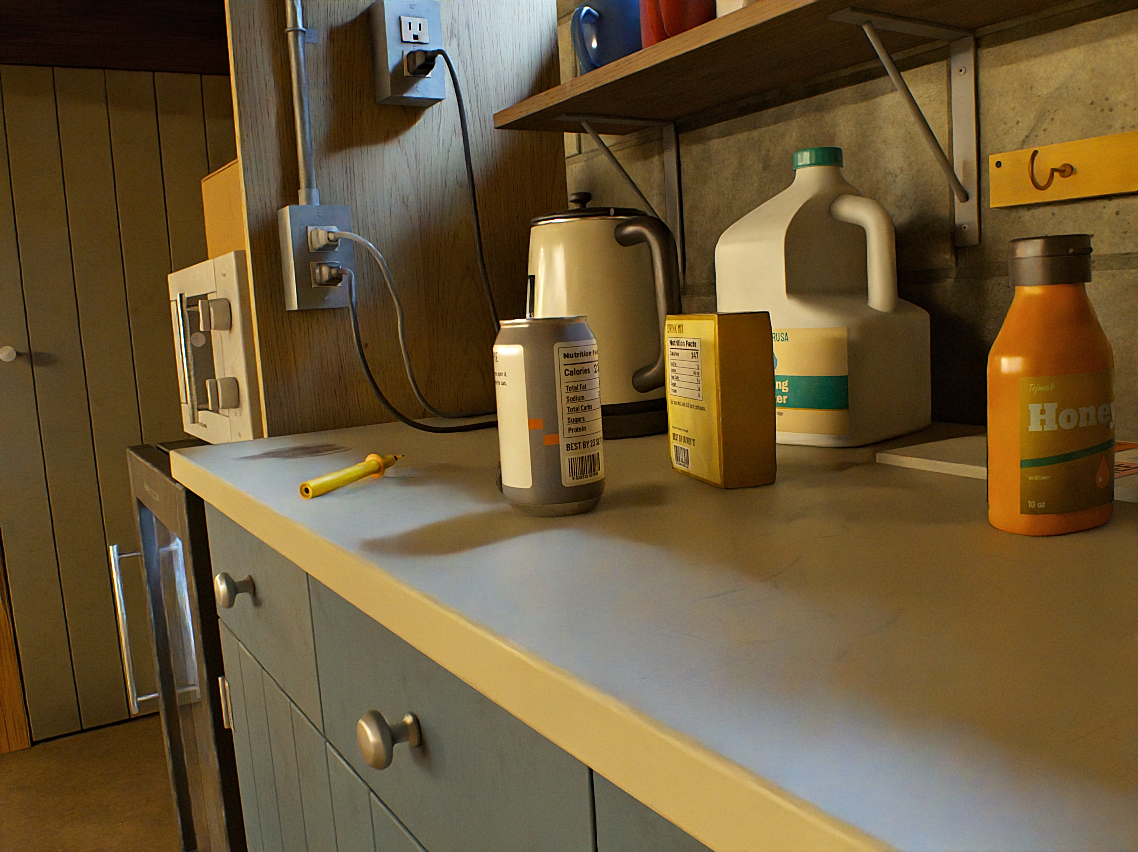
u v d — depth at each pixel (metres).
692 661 0.339
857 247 0.837
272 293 1.077
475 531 0.560
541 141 1.250
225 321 1.141
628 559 0.479
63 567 2.364
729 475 0.633
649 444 0.856
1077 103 0.753
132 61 2.360
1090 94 0.743
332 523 0.605
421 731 0.548
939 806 0.233
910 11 0.754
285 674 0.816
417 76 1.100
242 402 1.147
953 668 0.317
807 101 0.996
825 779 0.250
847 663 0.328
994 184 0.804
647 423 0.907
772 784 0.250
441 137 1.174
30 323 2.284
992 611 0.369
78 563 2.382
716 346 0.622
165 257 2.441
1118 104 0.725
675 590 0.423
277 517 0.651
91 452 2.381
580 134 1.373
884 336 0.773
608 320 0.904
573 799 0.402
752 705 0.299
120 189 2.370
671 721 0.292
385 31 1.078
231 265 1.115
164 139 2.417
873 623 0.365
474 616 0.404
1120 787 0.234
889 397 0.782
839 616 0.376
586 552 0.498
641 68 0.907
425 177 1.166
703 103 1.083
